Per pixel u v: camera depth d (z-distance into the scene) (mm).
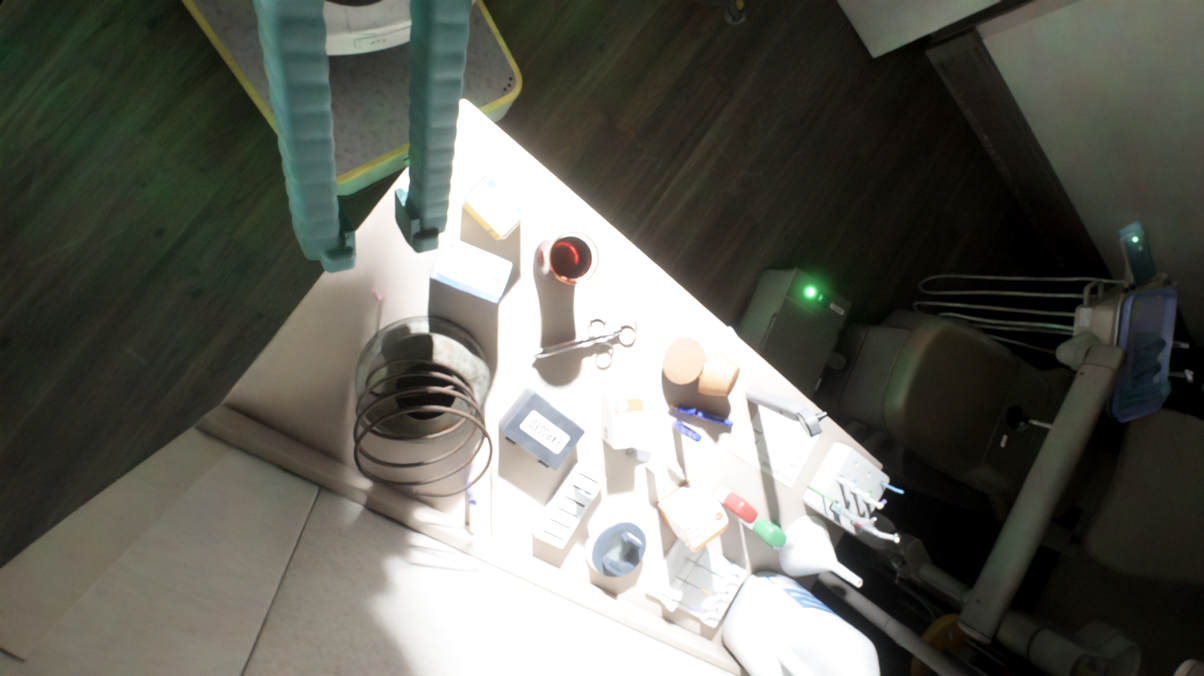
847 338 1997
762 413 832
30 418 1105
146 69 1107
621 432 679
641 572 780
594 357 702
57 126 1061
